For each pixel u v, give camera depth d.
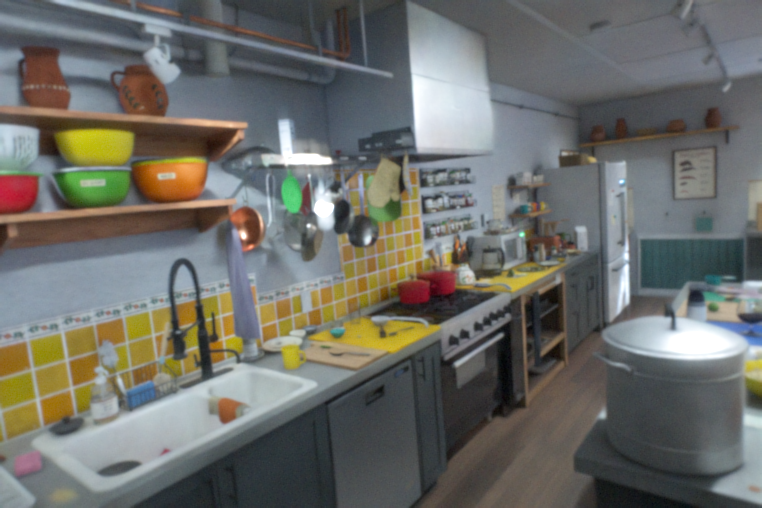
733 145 5.779
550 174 5.364
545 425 3.349
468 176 4.141
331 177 2.819
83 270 1.882
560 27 3.144
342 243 3.015
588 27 3.193
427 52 2.629
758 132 5.621
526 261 4.571
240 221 2.322
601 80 5.029
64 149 1.669
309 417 1.897
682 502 1.180
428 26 2.634
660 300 6.307
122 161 1.765
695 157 6.024
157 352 2.104
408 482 2.431
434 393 2.629
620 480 1.229
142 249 2.060
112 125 1.790
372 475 2.207
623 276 5.663
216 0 2.043
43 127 1.720
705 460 1.147
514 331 3.440
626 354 1.215
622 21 3.125
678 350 1.143
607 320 5.216
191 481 1.508
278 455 1.787
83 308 1.884
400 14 2.505
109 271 1.957
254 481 1.703
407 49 2.509
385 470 2.282
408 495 2.432
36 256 1.761
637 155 6.412
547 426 3.333
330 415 1.989
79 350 1.864
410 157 3.402
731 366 1.129
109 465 1.688
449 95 2.813
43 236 1.759
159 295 2.109
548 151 5.867
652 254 6.462
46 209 1.783
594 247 5.101
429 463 2.597
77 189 1.661
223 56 2.073
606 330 1.364
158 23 1.573
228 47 2.377
